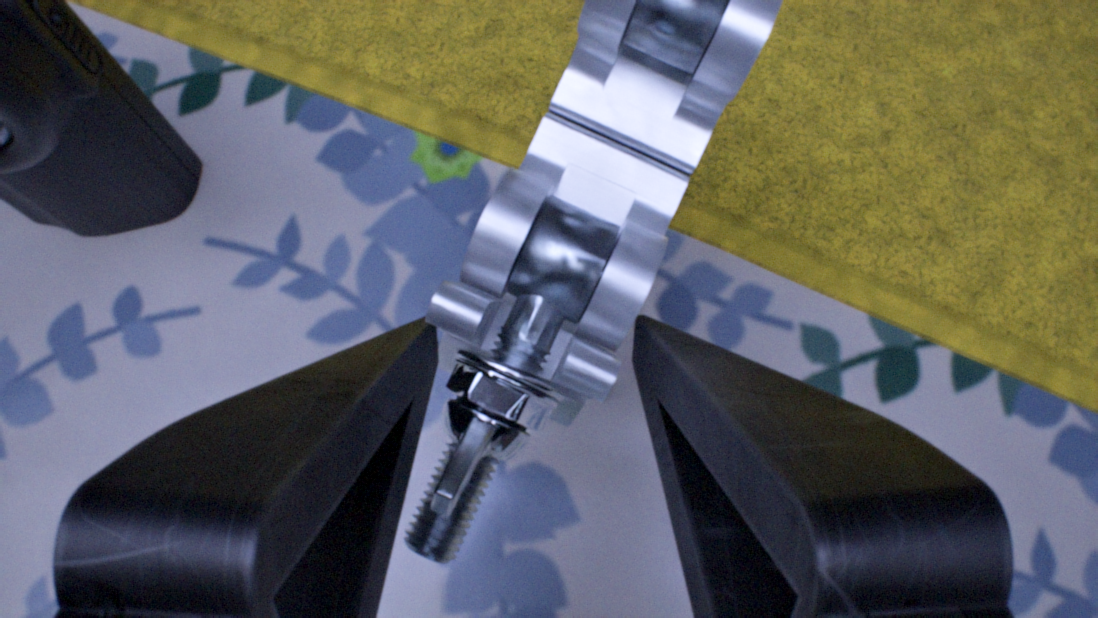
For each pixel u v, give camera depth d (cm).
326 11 31.4
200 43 31.1
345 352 11.9
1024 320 27.2
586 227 14.0
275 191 29.5
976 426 26.6
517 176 14.1
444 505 12.5
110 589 7.0
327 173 29.7
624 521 25.9
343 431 9.4
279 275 28.6
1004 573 7.2
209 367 27.6
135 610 7.0
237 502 7.3
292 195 29.5
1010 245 28.1
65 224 27.9
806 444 8.7
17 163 21.9
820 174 29.0
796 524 7.6
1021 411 26.7
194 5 31.7
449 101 30.1
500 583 25.4
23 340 28.0
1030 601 24.8
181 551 7.0
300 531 8.1
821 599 7.1
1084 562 25.1
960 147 29.3
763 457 8.4
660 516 25.9
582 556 25.6
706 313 27.9
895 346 27.5
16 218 29.5
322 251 28.8
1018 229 28.3
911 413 26.8
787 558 7.8
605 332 14.0
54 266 28.8
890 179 28.9
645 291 13.6
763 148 29.3
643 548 25.6
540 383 13.6
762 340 27.6
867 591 7.1
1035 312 27.3
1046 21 31.0
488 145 29.5
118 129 24.1
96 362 27.7
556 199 14.3
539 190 14.0
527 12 31.2
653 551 25.6
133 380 27.5
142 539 7.0
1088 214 28.4
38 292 28.5
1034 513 25.7
